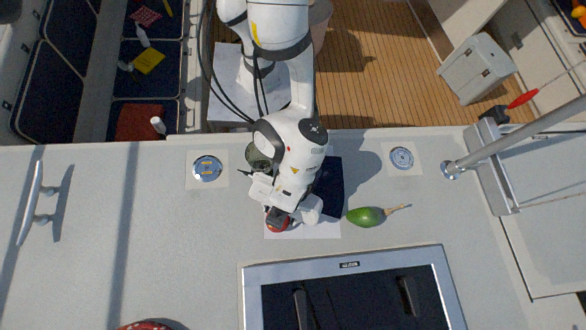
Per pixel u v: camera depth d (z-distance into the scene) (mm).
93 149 789
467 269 800
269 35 450
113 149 796
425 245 812
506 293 788
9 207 703
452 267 796
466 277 790
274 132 551
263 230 765
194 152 827
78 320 633
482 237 844
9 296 633
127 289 669
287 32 448
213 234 744
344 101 2141
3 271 650
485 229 855
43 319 626
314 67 570
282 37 451
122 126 1273
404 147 932
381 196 851
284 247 755
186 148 827
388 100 2202
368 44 2411
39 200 719
